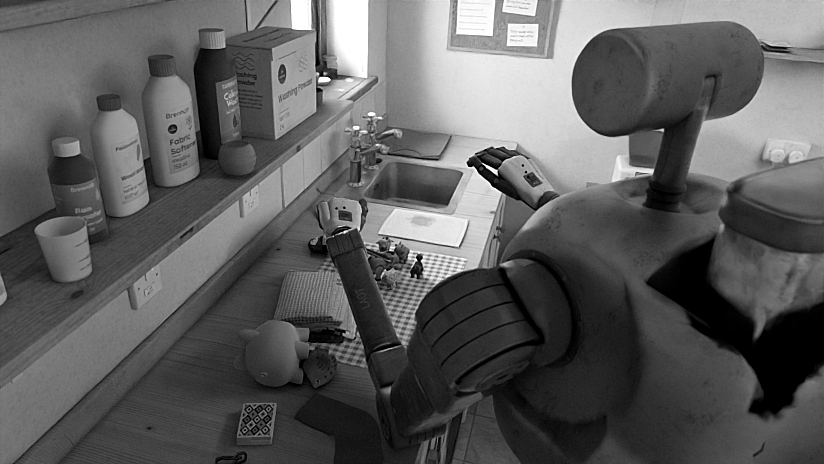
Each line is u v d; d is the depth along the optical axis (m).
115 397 1.208
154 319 1.329
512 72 2.598
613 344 0.659
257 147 1.291
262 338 1.227
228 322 1.465
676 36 0.656
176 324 1.378
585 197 0.737
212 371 1.310
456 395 0.721
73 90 1.006
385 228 1.921
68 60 0.986
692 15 2.331
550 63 2.542
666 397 0.592
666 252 0.624
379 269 1.635
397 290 1.618
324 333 1.409
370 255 1.640
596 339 0.680
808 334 0.572
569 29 2.465
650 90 0.628
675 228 0.656
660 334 0.591
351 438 1.149
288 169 1.866
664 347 0.588
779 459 0.538
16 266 0.841
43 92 0.949
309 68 1.449
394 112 2.816
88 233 0.888
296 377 1.265
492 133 2.739
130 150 0.959
